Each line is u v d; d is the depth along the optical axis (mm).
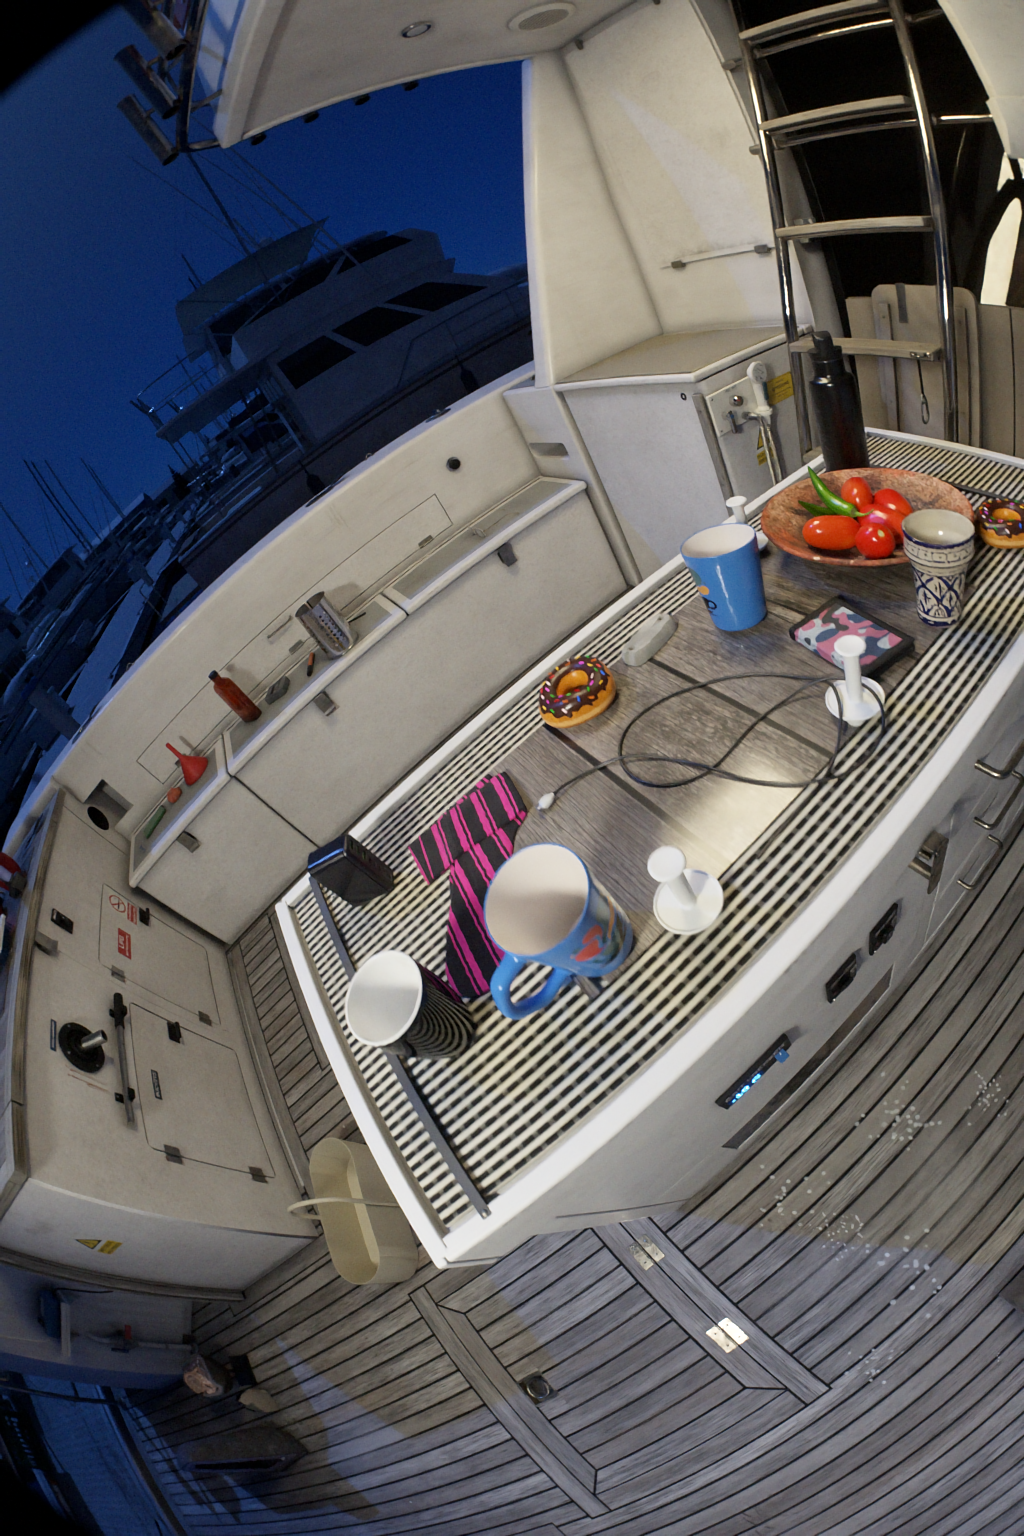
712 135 843
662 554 1867
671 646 719
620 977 482
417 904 606
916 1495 347
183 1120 947
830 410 713
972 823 765
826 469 816
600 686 662
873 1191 807
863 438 749
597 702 661
